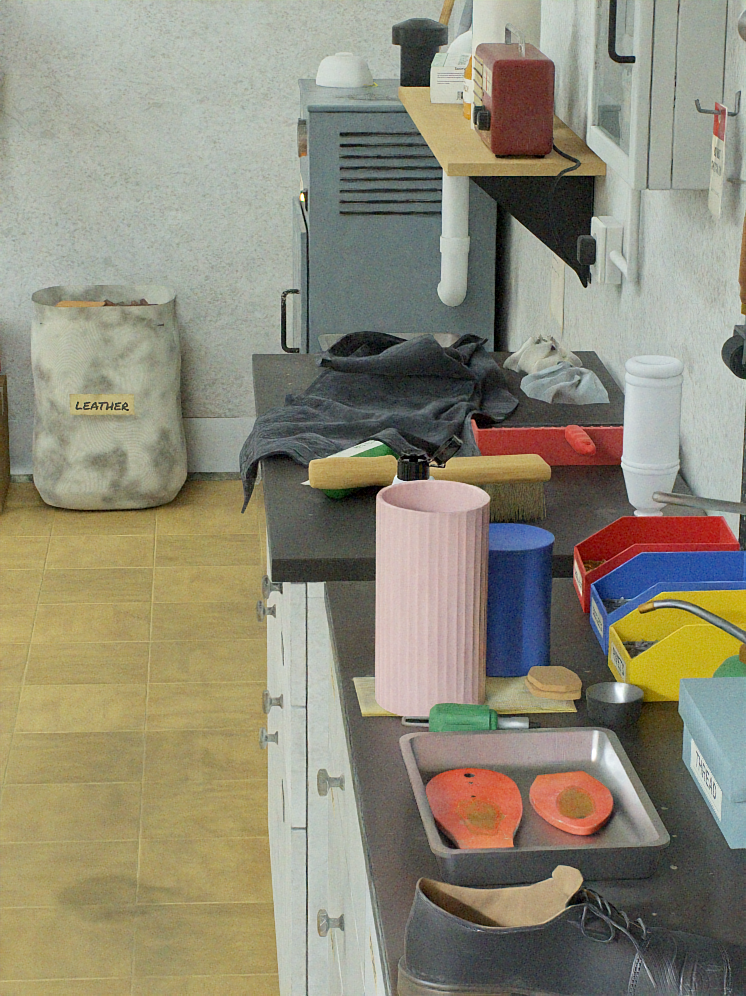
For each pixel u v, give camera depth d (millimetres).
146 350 5677
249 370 6032
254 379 3513
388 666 2251
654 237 3286
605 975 1706
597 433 3074
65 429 5702
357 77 4964
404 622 2226
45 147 5842
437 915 1684
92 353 5671
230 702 4614
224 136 5863
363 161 4738
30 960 3608
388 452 2981
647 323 3346
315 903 2831
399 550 2209
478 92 3815
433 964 1694
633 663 2286
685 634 2283
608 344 3670
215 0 5771
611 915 1714
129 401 5677
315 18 5798
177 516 5765
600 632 2441
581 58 3893
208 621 5054
